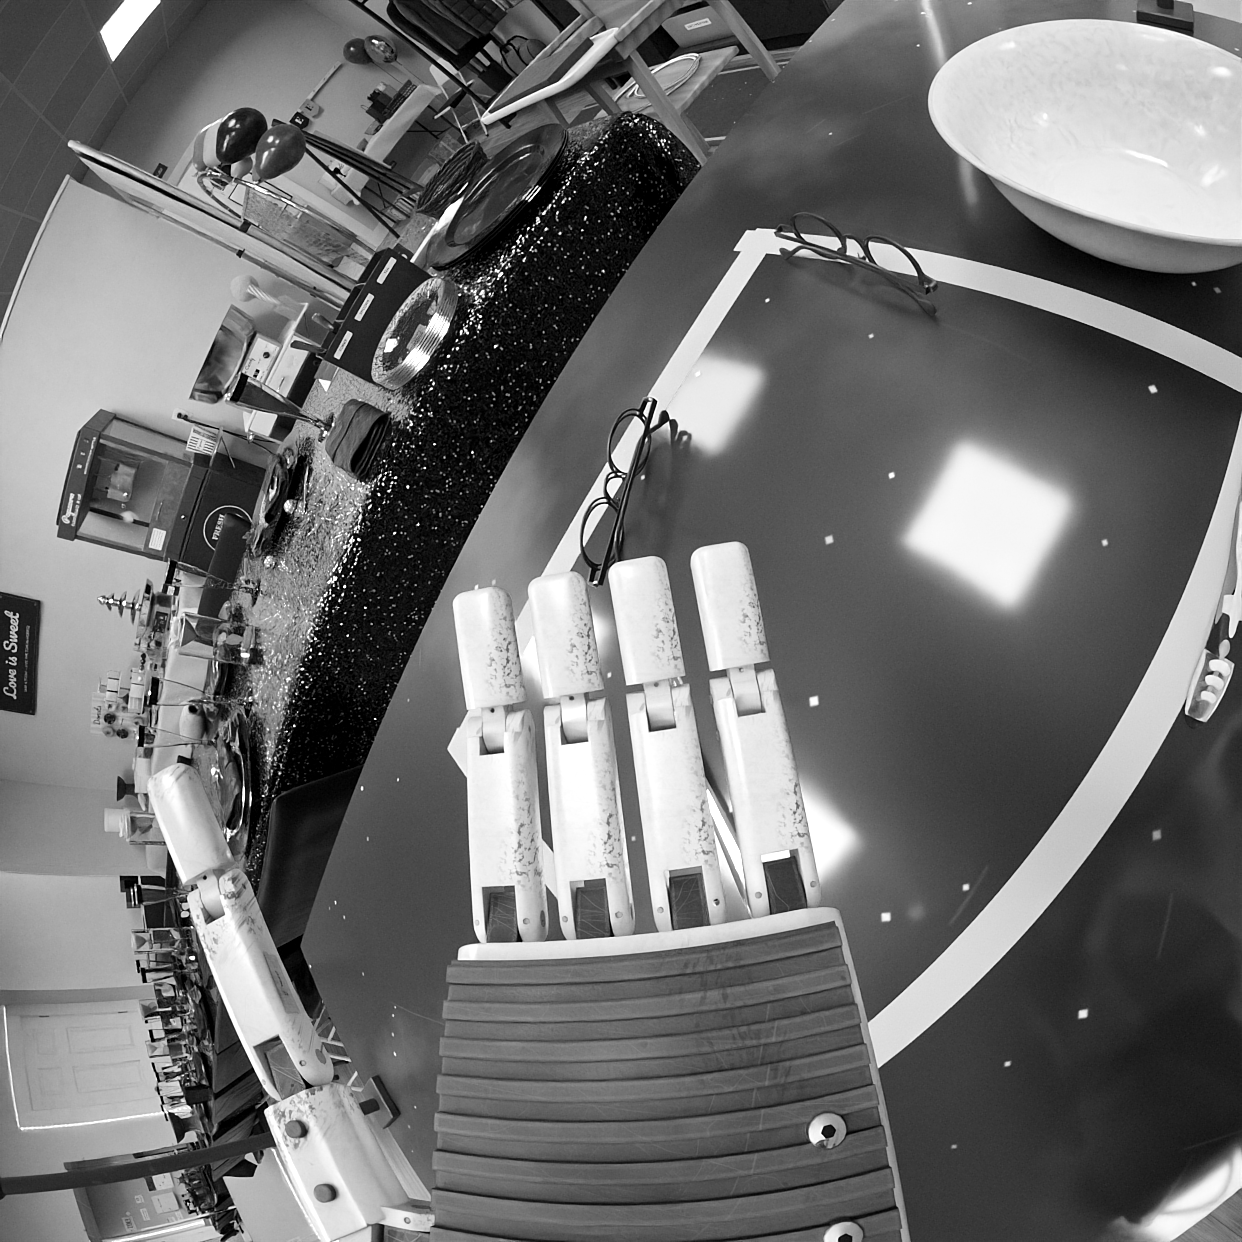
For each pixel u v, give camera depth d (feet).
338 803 2.324
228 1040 3.097
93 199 3.727
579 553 1.284
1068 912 0.548
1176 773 0.491
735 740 0.352
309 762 2.708
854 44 1.035
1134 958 0.458
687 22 4.712
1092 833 0.557
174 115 6.631
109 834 7.774
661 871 0.319
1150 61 0.331
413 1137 1.305
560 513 1.355
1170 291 0.529
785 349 1.037
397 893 1.519
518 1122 0.190
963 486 0.777
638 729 0.367
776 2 3.622
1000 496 0.735
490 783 0.364
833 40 1.092
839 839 0.801
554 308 2.259
